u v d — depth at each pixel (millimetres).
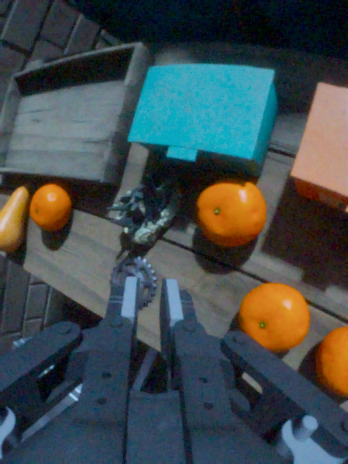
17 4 350
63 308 992
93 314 1167
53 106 385
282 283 266
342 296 235
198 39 369
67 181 400
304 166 183
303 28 261
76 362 99
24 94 420
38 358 85
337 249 231
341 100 153
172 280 136
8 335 824
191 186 301
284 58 211
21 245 481
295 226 250
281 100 227
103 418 63
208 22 322
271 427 84
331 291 240
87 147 360
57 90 376
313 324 255
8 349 845
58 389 99
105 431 57
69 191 400
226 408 66
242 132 203
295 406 74
